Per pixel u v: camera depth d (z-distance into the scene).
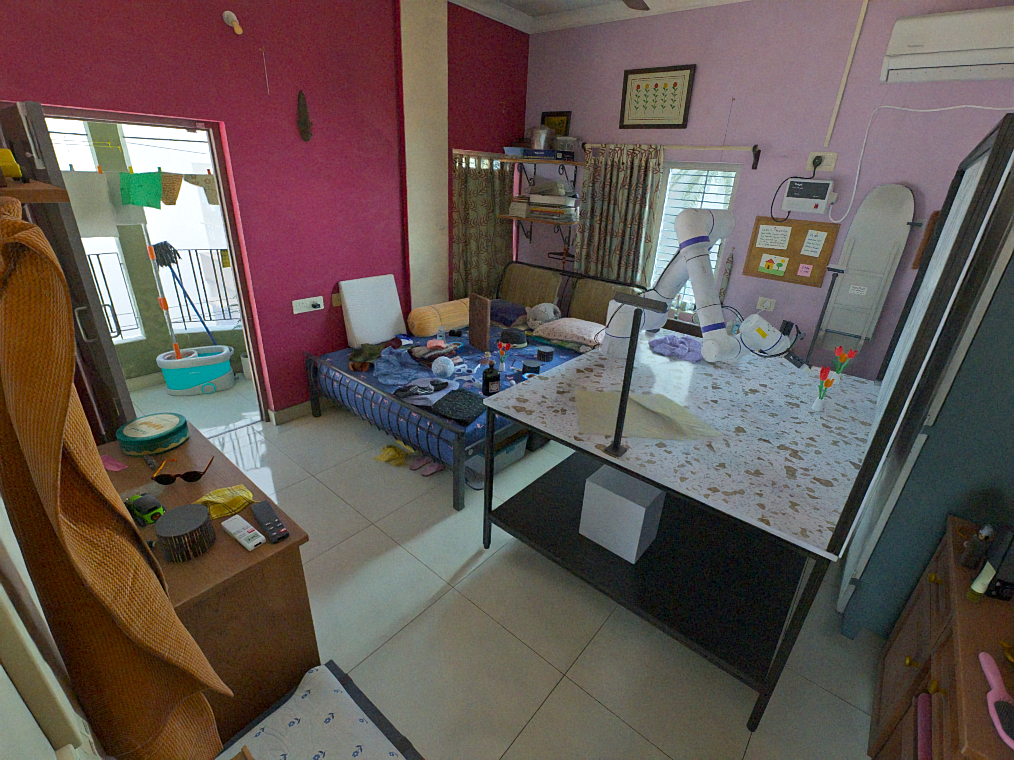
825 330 3.163
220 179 2.624
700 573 1.911
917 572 1.691
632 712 1.610
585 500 2.012
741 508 1.388
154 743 0.590
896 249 2.794
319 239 3.085
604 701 1.639
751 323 1.931
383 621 1.884
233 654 1.158
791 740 1.550
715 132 3.290
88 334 1.978
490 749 1.482
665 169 3.664
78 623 0.494
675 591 1.820
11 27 1.833
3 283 0.347
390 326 3.568
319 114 2.850
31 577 0.465
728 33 3.074
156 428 1.522
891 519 1.697
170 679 0.600
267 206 2.778
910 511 1.652
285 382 3.197
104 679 0.525
